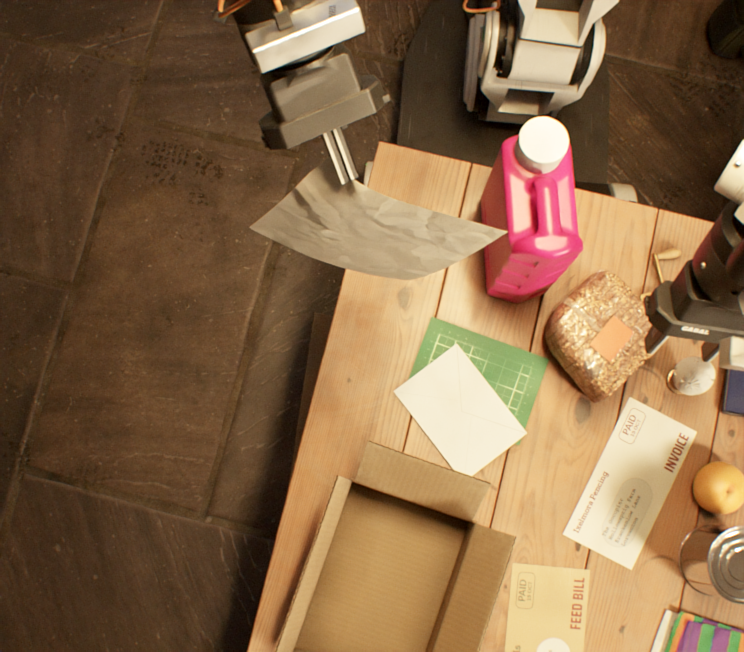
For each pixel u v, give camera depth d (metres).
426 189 1.431
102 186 2.224
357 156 2.229
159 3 2.305
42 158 2.234
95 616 2.047
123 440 2.116
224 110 2.251
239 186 2.217
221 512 2.084
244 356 2.150
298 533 1.342
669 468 1.353
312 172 0.976
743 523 1.339
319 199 0.997
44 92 2.265
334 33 0.744
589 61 1.570
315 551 1.189
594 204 1.425
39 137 2.244
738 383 1.364
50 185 2.222
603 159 2.046
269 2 0.809
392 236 1.043
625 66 2.268
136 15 2.299
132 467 2.104
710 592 1.255
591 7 1.401
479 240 1.025
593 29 1.553
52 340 2.156
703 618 1.316
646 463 1.355
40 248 2.194
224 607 2.049
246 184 2.217
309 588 1.221
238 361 2.144
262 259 2.186
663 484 1.350
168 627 2.042
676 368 1.314
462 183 1.432
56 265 2.187
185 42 2.285
